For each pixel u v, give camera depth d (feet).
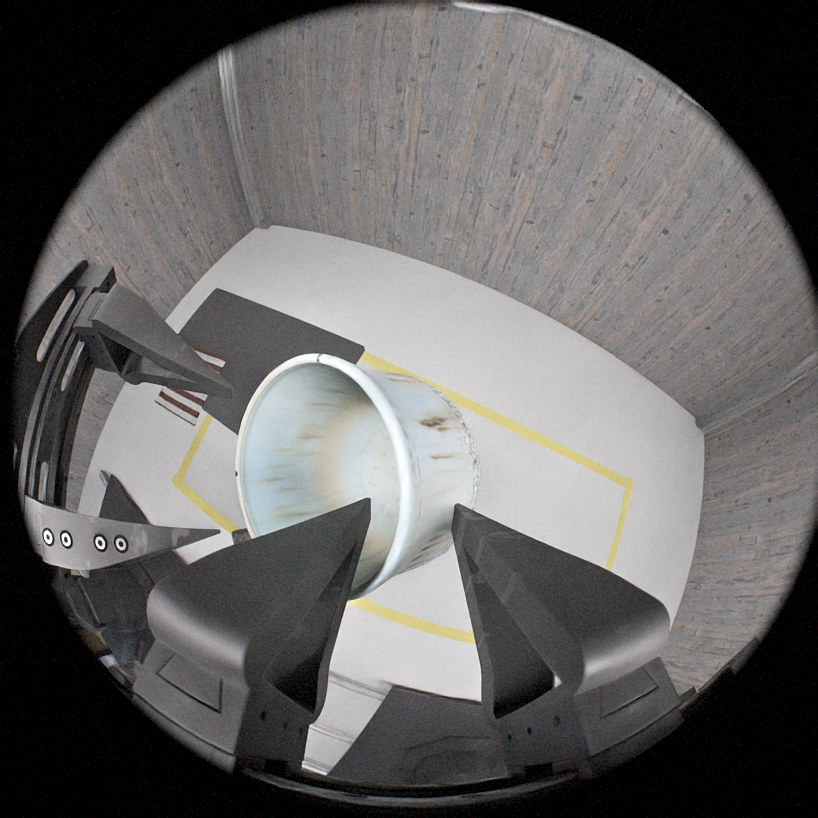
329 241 2.031
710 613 0.814
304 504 0.423
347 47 0.497
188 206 1.228
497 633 0.179
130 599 0.669
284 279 1.834
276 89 0.761
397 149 1.199
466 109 0.839
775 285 0.501
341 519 0.233
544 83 0.537
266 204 1.873
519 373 1.728
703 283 0.961
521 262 1.655
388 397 0.254
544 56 0.379
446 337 1.763
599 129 0.639
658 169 0.631
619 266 1.287
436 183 1.362
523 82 0.576
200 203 1.320
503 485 1.462
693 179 0.527
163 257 1.290
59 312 0.525
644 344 1.645
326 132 1.140
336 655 1.026
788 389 0.733
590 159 0.823
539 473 1.505
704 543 1.284
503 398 1.650
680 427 1.769
